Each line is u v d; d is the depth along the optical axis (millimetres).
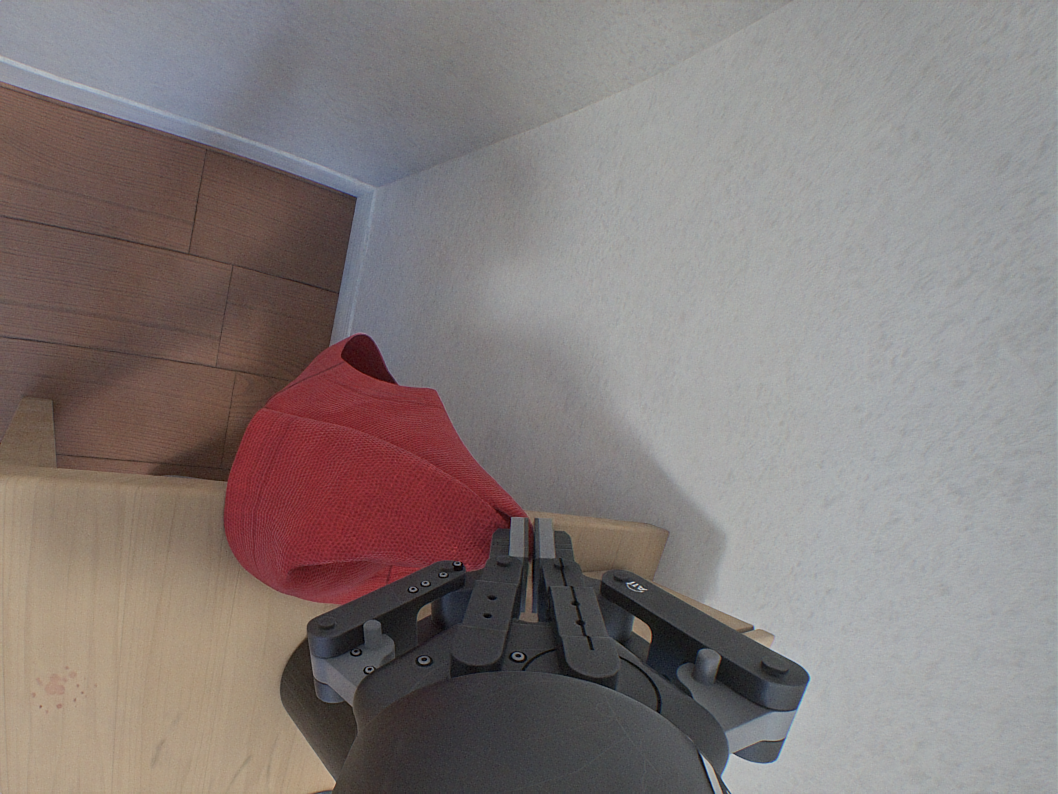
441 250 751
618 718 72
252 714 296
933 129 311
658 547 432
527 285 607
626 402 491
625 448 492
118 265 837
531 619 308
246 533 242
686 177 431
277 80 602
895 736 308
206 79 624
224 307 932
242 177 865
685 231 432
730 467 400
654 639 129
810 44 363
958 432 293
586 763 64
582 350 538
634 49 433
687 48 423
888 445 315
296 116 689
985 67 298
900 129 322
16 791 251
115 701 258
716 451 410
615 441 502
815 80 358
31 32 569
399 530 207
